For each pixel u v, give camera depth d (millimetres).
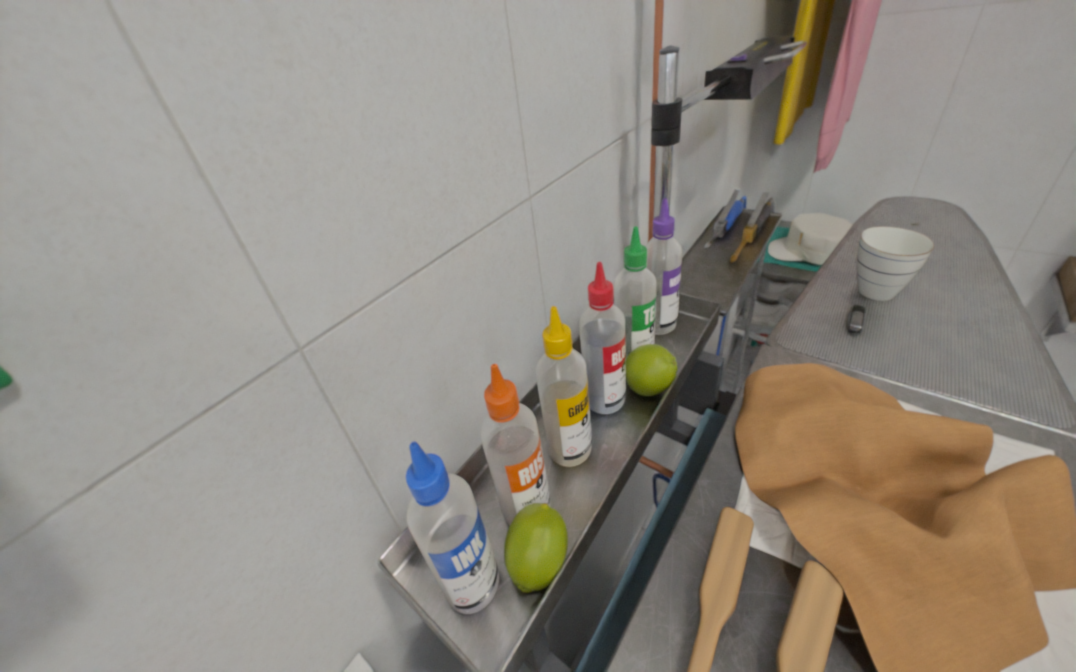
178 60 226
